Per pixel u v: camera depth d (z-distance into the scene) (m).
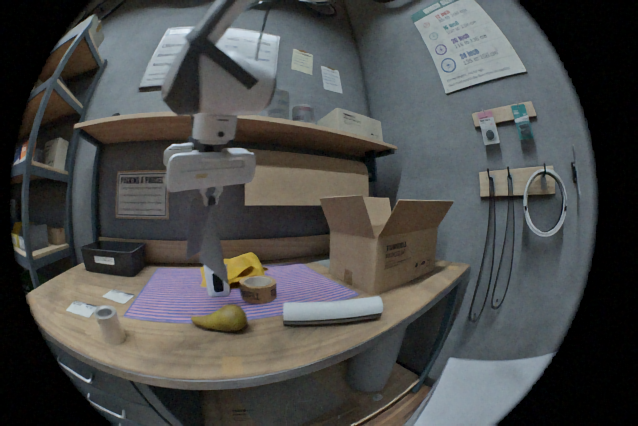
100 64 0.403
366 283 0.547
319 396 0.602
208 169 0.360
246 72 0.209
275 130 0.788
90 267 0.374
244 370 0.221
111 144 0.596
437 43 0.652
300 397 0.597
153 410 0.115
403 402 0.552
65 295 0.153
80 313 0.150
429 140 0.882
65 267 0.380
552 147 0.219
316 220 1.089
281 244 0.978
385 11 0.914
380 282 0.528
